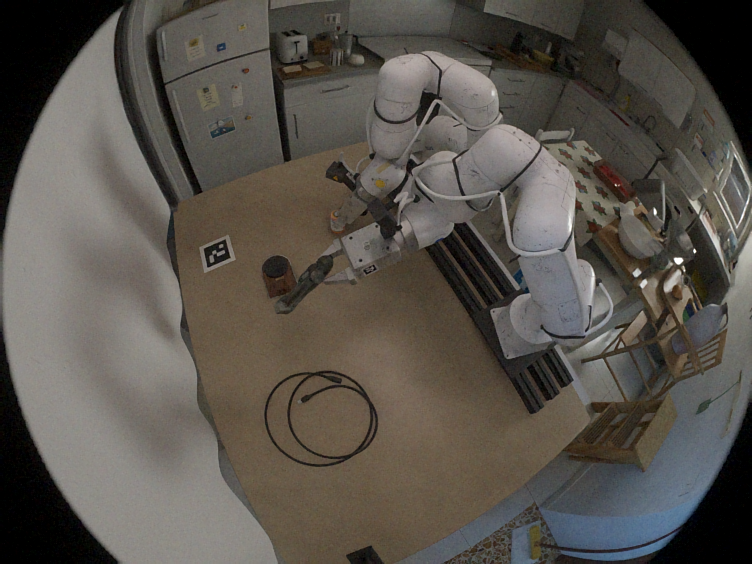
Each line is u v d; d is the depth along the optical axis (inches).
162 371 18.00
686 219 63.00
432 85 18.22
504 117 92.40
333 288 29.65
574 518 35.96
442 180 18.23
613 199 52.35
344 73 55.84
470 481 22.02
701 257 71.10
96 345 10.84
